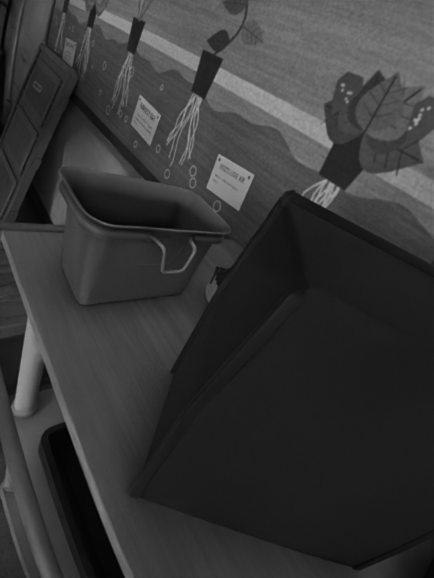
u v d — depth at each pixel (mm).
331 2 605
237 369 165
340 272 162
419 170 523
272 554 267
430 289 215
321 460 193
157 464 223
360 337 146
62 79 1503
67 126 1649
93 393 311
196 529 258
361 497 210
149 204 455
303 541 258
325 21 617
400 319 150
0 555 797
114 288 401
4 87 2622
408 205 539
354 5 574
